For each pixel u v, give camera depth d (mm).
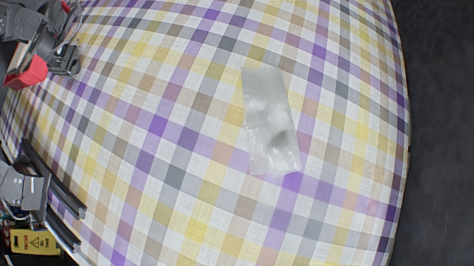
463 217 115
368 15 433
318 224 305
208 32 392
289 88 363
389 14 449
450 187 173
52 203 293
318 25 406
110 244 286
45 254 795
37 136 330
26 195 209
